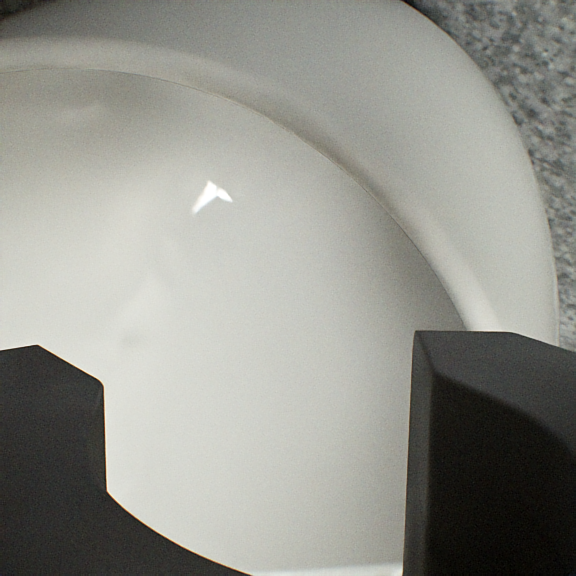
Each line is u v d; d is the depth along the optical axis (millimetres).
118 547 128
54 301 351
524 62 315
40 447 147
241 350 359
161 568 126
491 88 298
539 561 155
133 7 264
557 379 169
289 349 358
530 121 325
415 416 194
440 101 271
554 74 313
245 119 348
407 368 343
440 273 249
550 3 302
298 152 349
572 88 314
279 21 266
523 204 278
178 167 353
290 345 358
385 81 264
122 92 335
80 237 350
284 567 341
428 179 253
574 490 144
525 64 315
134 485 353
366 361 350
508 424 159
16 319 347
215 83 248
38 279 348
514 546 161
